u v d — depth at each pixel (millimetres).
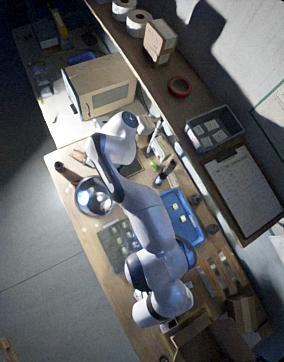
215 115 781
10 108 2152
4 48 2401
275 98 591
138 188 554
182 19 780
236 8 552
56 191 1954
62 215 1896
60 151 1245
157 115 1387
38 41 1542
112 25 887
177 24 821
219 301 1051
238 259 1215
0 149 2000
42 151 2054
